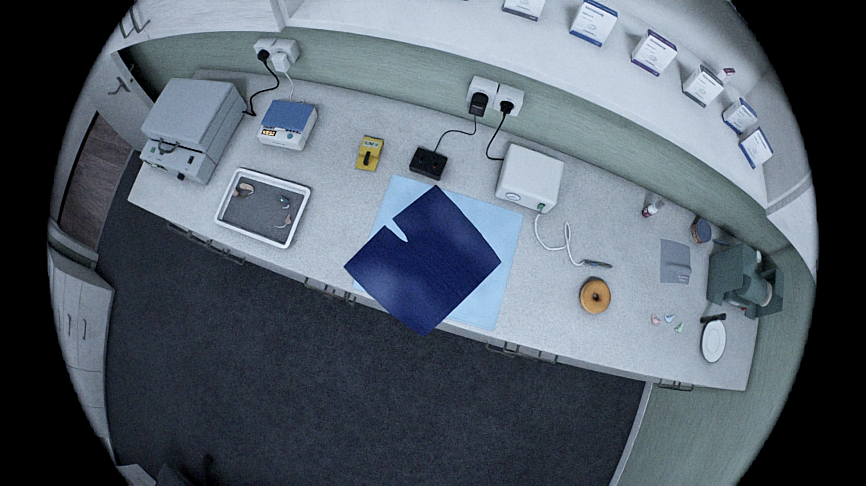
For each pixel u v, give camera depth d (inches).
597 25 16.66
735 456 29.27
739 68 17.20
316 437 63.99
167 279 69.13
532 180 37.37
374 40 33.26
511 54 17.40
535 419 67.32
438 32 17.51
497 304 37.61
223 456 60.51
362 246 38.32
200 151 38.09
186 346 65.97
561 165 38.08
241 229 37.09
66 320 39.95
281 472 61.18
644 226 40.93
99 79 34.15
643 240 40.47
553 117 37.01
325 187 39.65
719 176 32.51
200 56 40.21
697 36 17.76
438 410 67.00
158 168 38.44
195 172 35.79
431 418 66.53
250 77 43.08
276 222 38.22
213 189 38.88
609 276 39.10
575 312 37.90
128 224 71.33
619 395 69.06
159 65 42.90
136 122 54.72
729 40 15.30
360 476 62.51
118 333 64.21
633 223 40.91
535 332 37.18
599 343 37.20
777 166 15.33
